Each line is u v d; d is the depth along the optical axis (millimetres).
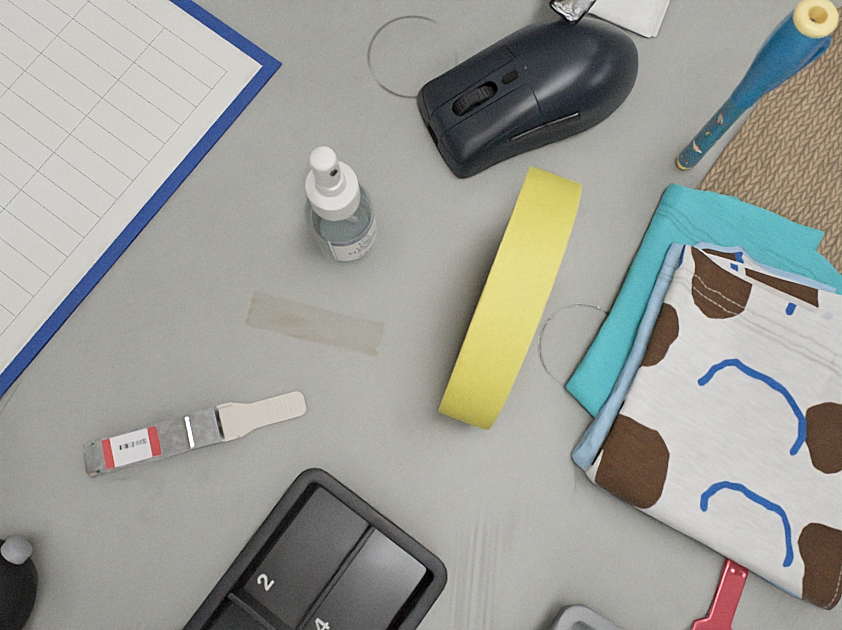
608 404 380
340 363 404
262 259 415
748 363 379
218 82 434
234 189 423
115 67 435
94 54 437
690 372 377
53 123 428
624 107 432
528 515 389
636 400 370
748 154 424
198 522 389
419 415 399
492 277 289
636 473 365
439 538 387
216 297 411
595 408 390
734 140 426
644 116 431
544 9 444
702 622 376
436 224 419
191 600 381
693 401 375
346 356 405
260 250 416
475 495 391
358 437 397
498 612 380
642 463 366
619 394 380
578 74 390
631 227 419
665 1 443
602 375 389
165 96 432
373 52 439
